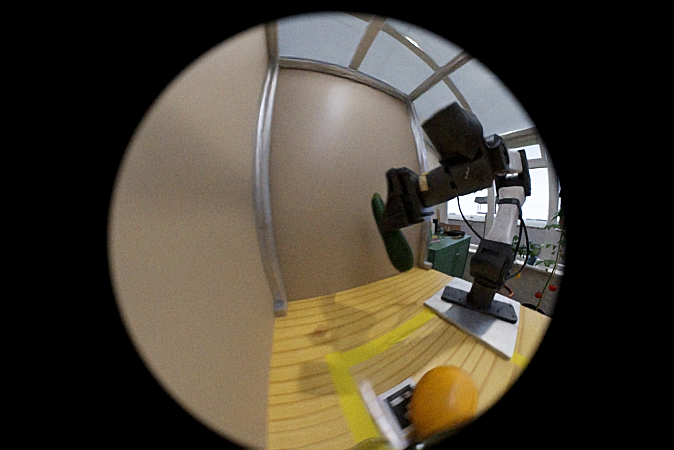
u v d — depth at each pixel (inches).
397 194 6.53
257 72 3.96
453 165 3.98
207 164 2.87
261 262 9.27
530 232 28.25
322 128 9.91
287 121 8.66
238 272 5.25
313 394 3.57
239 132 4.78
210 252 3.30
